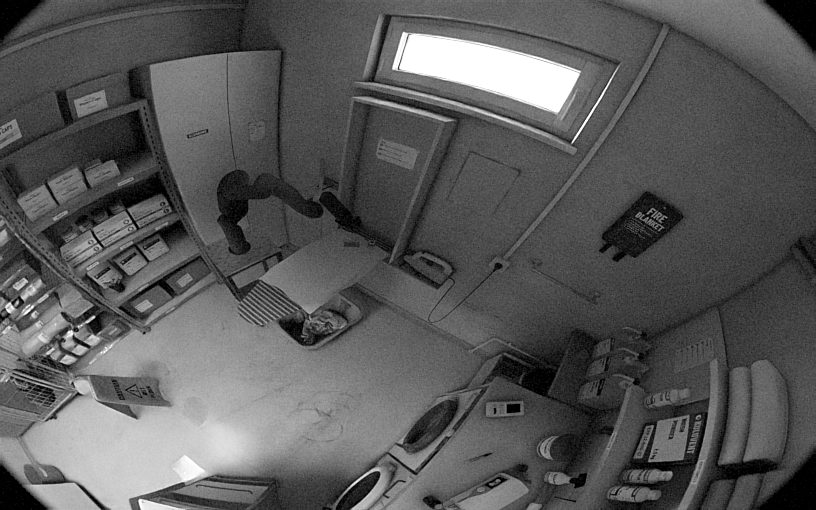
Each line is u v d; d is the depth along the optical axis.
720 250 0.638
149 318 1.569
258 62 0.977
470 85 0.858
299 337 1.893
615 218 0.862
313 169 1.588
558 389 1.036
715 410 0.281
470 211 1.223
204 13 0.701
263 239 1.461
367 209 1.571
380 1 0.638
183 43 0.805
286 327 1.812
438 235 1.433
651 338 1.055
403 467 0.924
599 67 0.557
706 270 0.715
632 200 0.779
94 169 0.803
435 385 1.799
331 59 0.964
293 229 2.261
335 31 0.830
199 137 1.086
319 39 0.894
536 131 0.810
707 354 0.622
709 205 0.592
